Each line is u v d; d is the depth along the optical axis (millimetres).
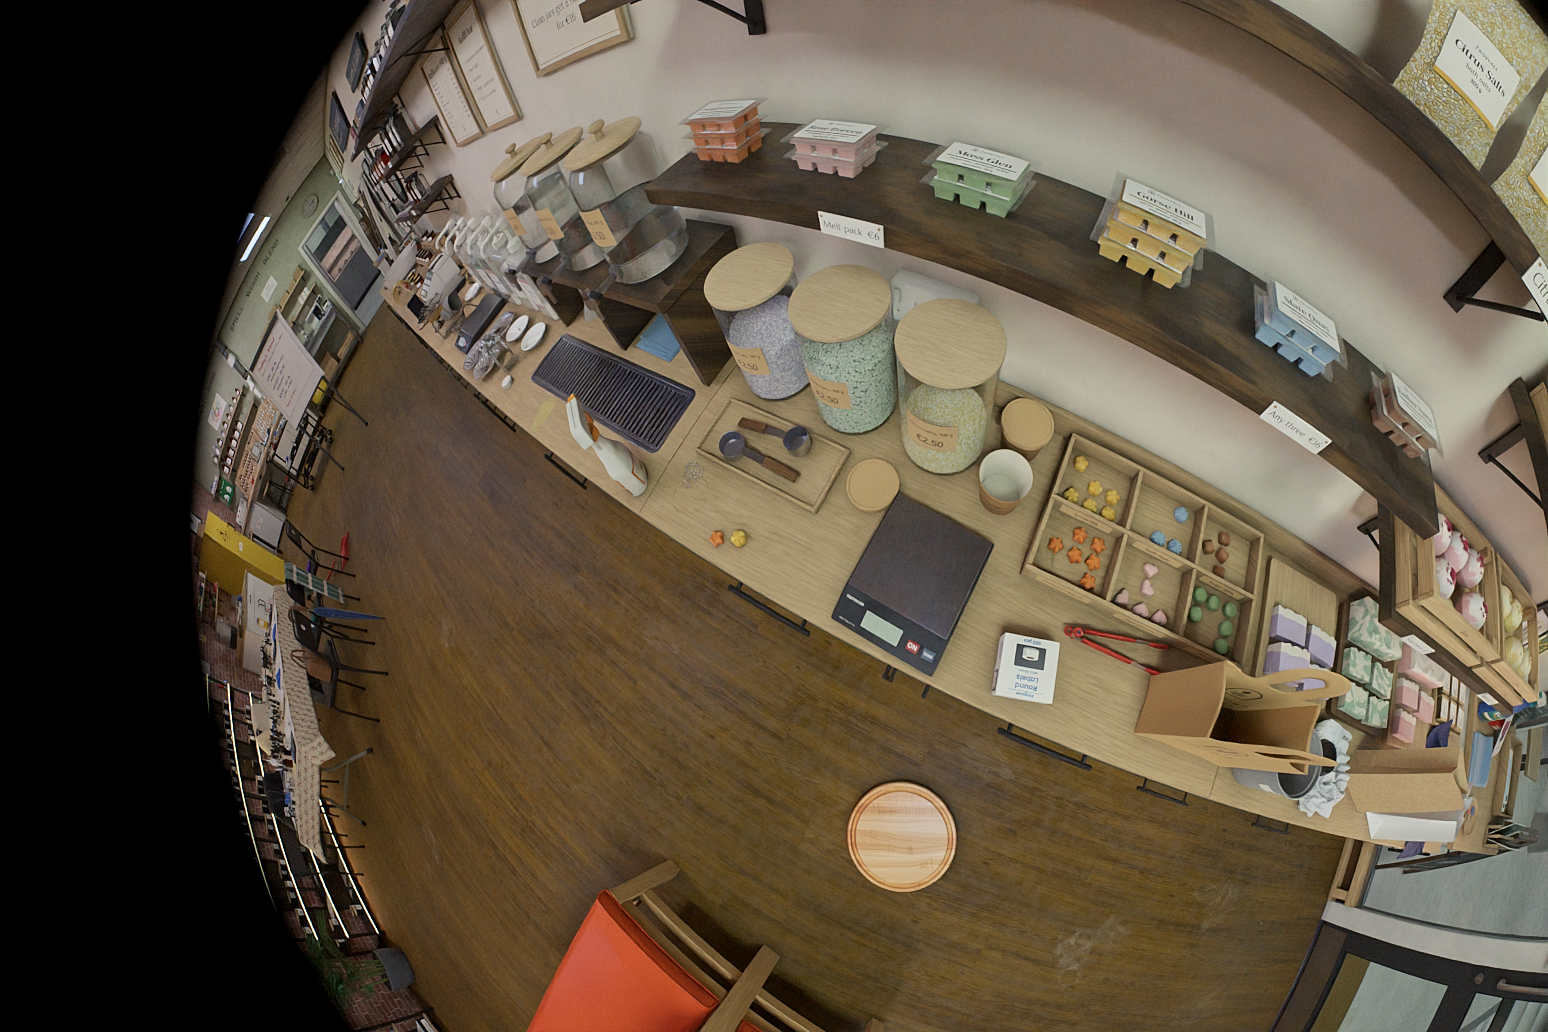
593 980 652
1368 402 368
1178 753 663
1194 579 724
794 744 1434
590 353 880
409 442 1711
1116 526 748
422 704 1202
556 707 1360
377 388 1883
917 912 1257
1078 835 1377
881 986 1139
